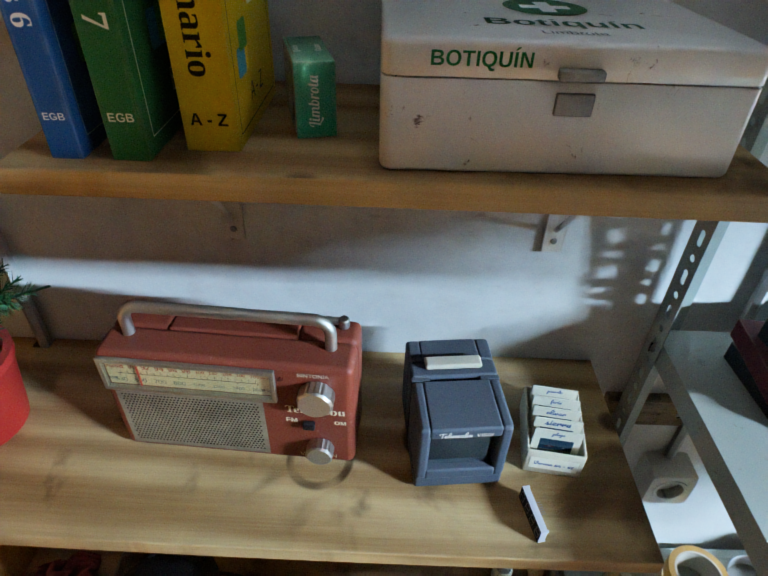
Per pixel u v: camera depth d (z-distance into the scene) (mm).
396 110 341
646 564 512
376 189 358
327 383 511
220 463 585
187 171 358
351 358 514
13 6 310
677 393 604
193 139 379
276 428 559
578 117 344
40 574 938
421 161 362
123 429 615
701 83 331
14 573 956
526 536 530
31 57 328
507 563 517
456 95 335
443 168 365
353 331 543
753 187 364
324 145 397
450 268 644
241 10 369
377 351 731
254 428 561
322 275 656
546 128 348
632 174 369
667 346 639
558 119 345
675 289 611
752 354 572
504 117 344
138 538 516
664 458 835
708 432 542
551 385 688
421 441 515
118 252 643
